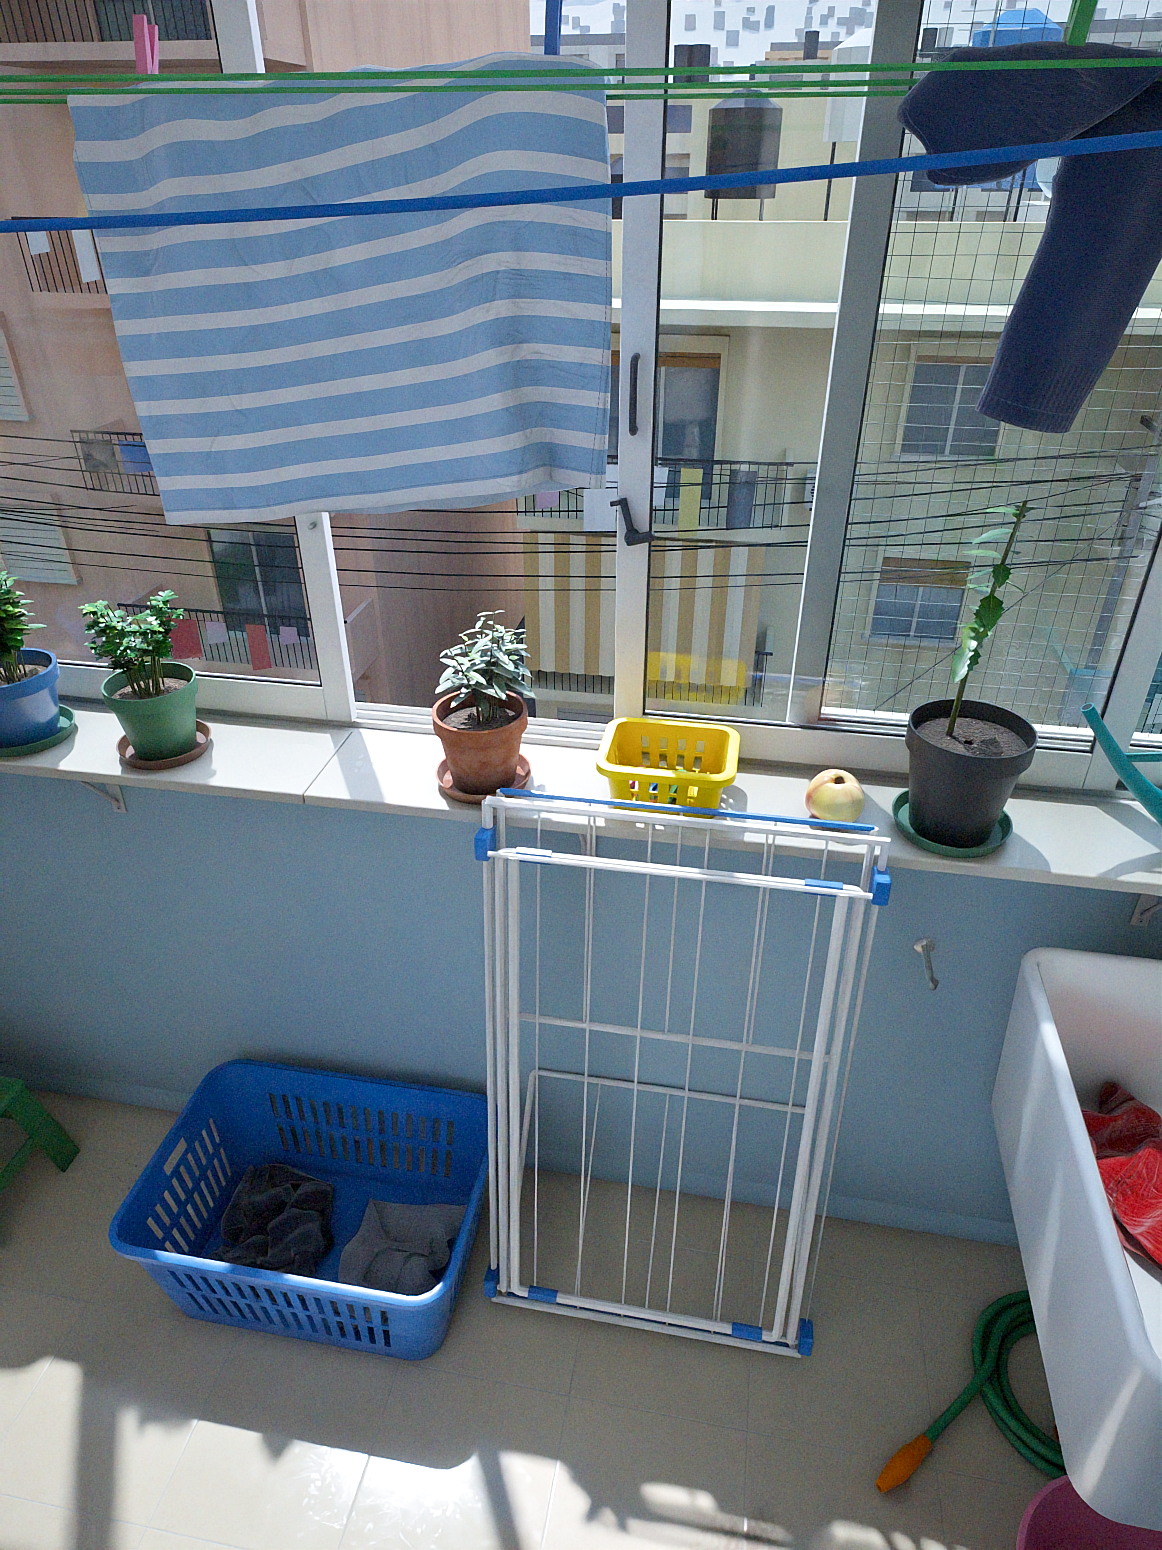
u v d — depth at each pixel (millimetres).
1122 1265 978
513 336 815
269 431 909
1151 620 1323
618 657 1495
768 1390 1682
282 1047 1991
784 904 1574
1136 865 1329
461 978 1795
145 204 860
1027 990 1318
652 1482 1566
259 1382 1695
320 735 1631
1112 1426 966
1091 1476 1022
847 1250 1897
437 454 898
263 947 1847
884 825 1409
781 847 1374
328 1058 1983
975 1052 1663
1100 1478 1010
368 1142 2105
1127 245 650
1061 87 599
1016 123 604
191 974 1925
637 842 1563
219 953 1878
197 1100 1883
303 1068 1944
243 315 867
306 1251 1816
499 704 1503
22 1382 1697
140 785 1530
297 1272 1794
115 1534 1510
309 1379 1698
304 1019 1934
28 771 1558
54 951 1963
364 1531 1512
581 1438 1620
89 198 859
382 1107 1934
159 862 1780
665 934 1652
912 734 1315
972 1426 1636
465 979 1794
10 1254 1894
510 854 1374
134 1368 1715
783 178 321
